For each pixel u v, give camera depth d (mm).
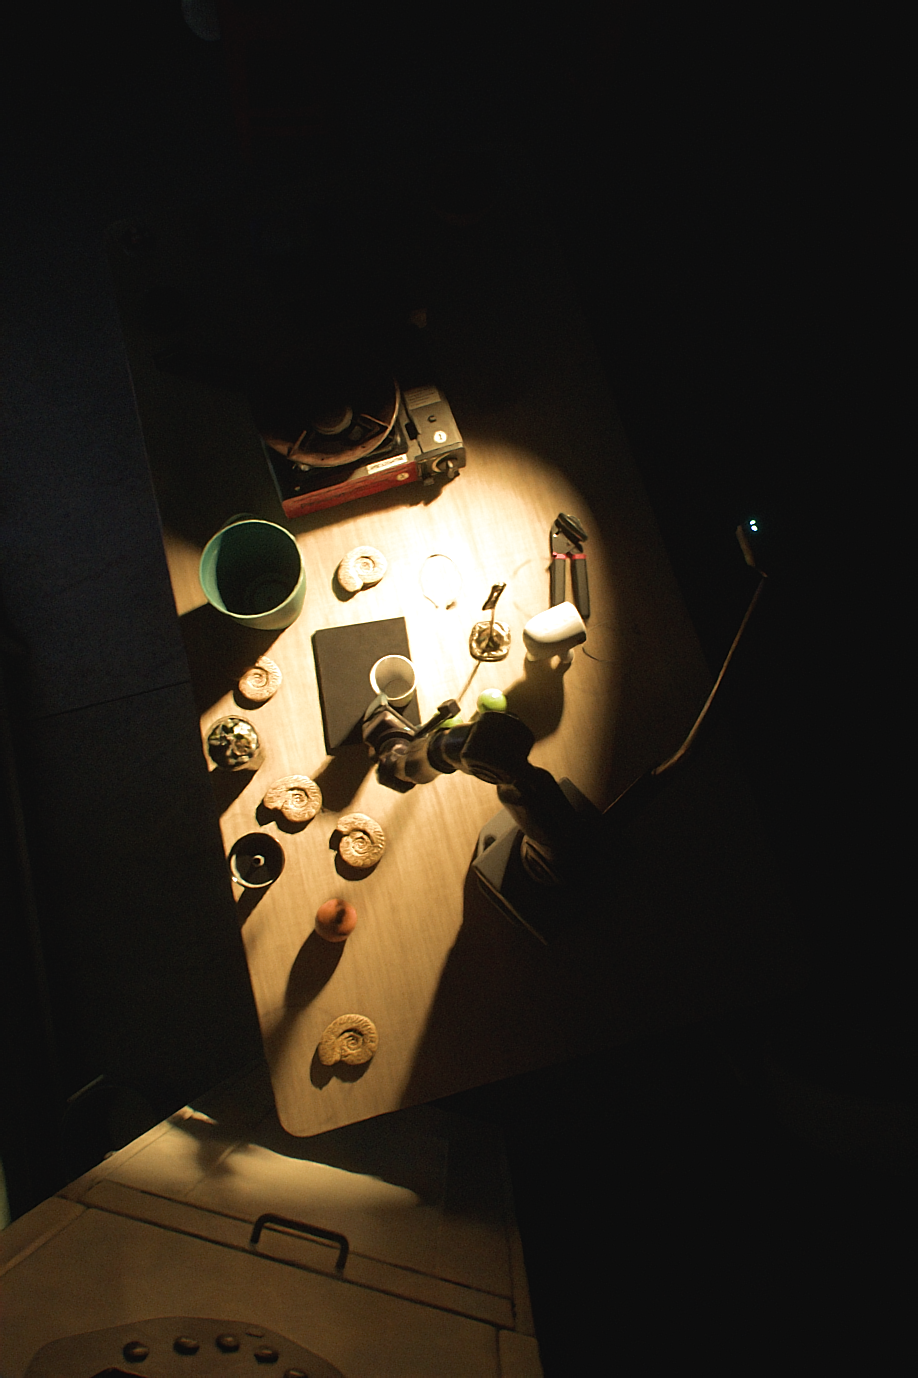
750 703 1912
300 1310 926
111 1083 1932
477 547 1680
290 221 1735
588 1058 2155
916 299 2351
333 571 1664
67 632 2411
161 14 2787
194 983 2188
